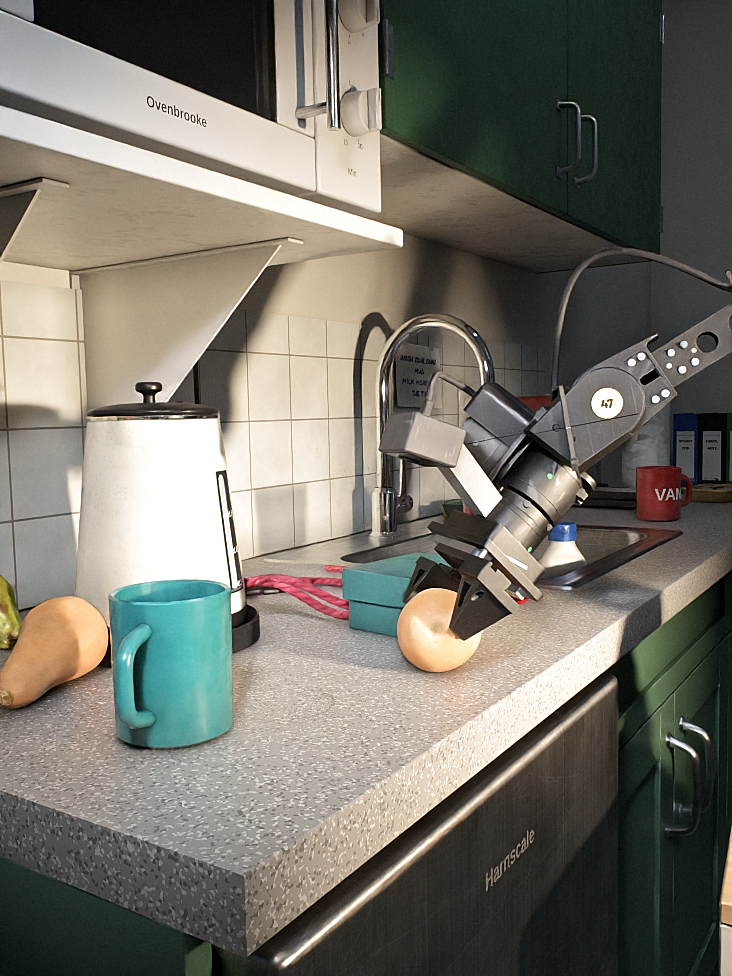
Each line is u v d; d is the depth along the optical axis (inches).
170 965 17.44
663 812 47.35
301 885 17.62
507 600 26.20
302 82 31.32
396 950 20.84
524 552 27.75
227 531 31.58
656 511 63.00
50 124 22.11
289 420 54.18
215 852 17.03
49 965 19.62
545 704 28.34
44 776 20.81
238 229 32.22
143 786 20.12
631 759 42.10
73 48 23.19
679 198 116.72
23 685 25.22
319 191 32.44
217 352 48.67
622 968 42.89
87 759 21.78
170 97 26.09
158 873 17.41
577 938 31.56
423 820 22.77
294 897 17.44
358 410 60.51
